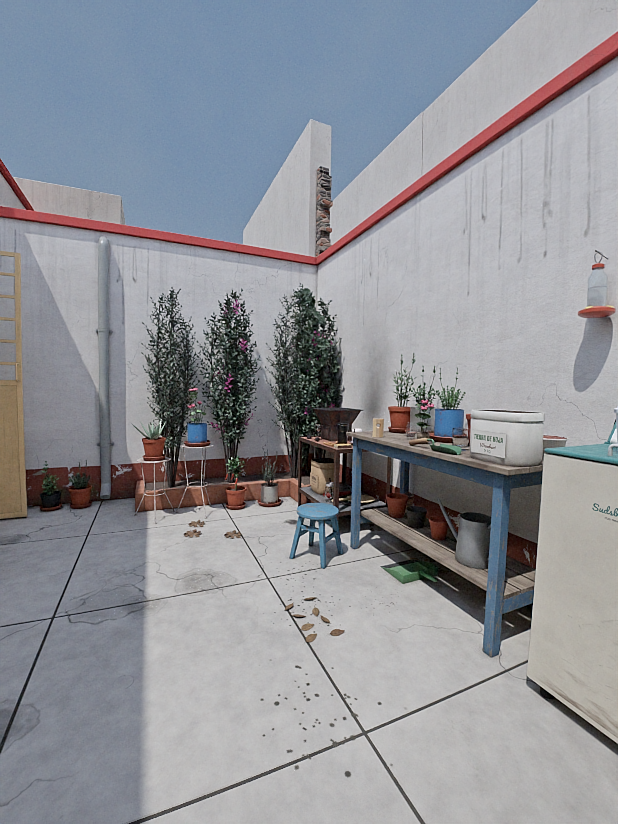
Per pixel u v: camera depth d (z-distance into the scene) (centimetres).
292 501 337.4
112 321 321.1
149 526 268.7
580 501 108.0
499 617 139.6
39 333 299.5
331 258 366.1
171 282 338.7
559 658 113.1
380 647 145.6
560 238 159.4
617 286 139.5
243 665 134.4
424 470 243.8
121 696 118.3
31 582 186.1
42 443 305.3
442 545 188.1
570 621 110.2
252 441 380.3
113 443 325.1
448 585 193.8
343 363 345.5
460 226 212.5
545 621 117.6
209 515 295.5
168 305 321.5
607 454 107.3
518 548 180.2
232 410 354.7
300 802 87.8
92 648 140.2
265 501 321.2
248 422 377.3
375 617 165.4
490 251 193.7
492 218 192.0
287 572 205.7
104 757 97.3
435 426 203.4
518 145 176.6
